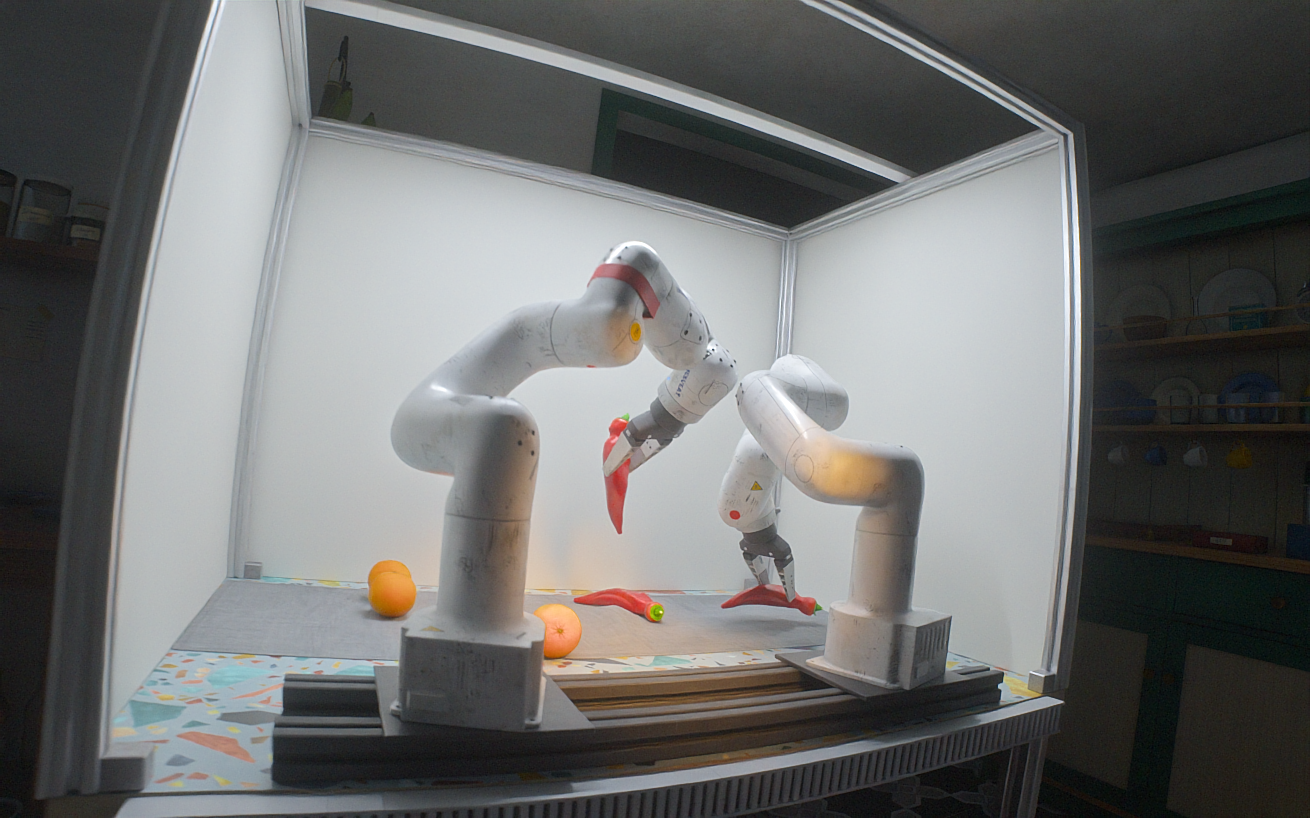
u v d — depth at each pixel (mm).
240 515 1100
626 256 766
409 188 1266
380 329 1240
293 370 1169
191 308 674
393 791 492
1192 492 1957
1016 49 1636
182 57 443
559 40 1872
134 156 424
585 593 1367
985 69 837
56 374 1358
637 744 606
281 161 1103
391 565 1079
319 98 1639
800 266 1612
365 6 827
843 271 1463
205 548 883
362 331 1225
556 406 1387
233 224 817
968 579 1069
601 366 757
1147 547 1712
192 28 440
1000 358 1065
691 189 2964
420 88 1759
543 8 1714
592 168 1974
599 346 728
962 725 741
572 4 1691
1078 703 1849
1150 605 1694
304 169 1179
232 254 845
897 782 2084
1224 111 1700
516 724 538
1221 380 1905
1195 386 1969
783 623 1238
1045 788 1901
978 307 1117
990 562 1034
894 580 788
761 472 1064
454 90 1801
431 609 627
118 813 389
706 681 755
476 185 1325
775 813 1854
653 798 561
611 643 1007
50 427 1350
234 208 804
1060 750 1870
